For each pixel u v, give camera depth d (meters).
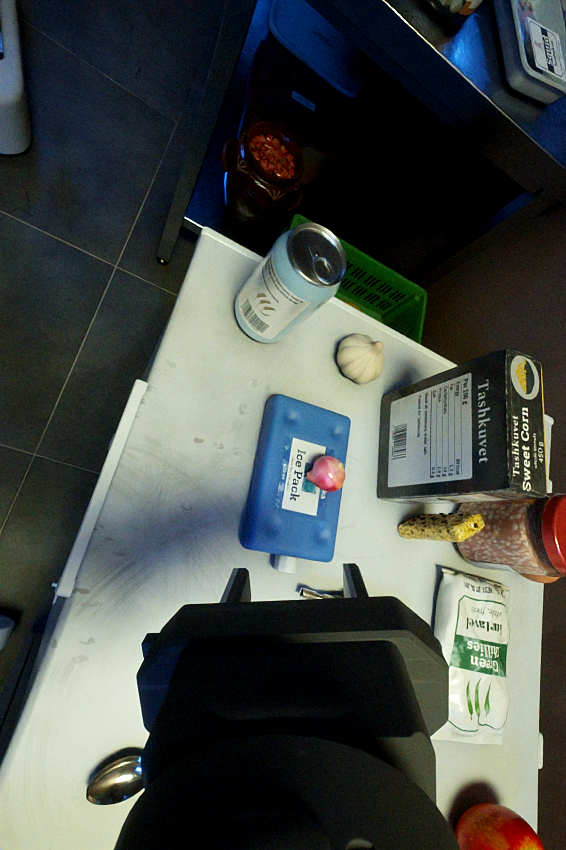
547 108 0.762
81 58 1.322
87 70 1.323
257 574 0.397
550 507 0.412
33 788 0.302
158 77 1.428
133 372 1.227
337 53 1.303
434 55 0.651
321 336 0.476
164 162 1.384
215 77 0.765
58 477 1.099
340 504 0.450
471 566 0.517
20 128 1.109
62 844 0.304
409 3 0.632
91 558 0.340
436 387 0.416
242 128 1.230
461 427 0.378
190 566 0.372
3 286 1.118
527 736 0.510
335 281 0.346
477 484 0.352
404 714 0.123
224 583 0.383
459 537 0.402
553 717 0.572
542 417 0.358
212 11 1.573
